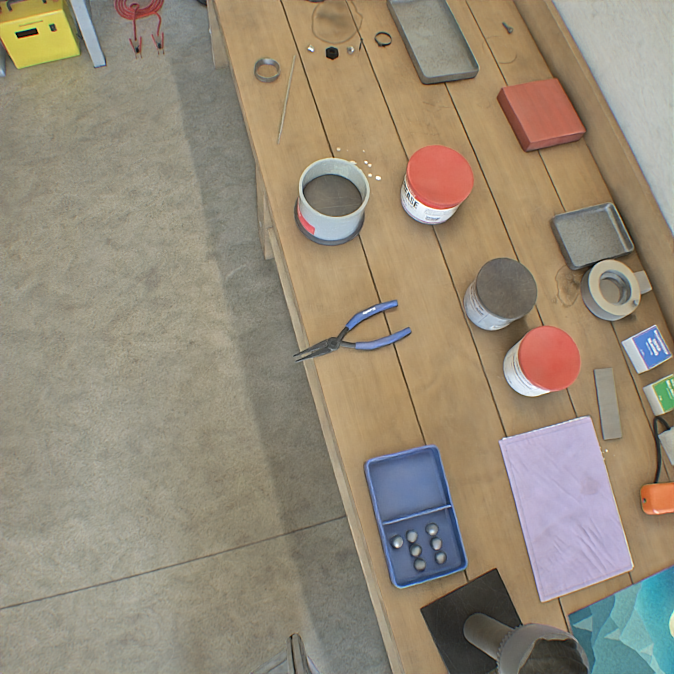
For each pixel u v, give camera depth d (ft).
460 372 3.158
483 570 2.867
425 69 3.724
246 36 3.639
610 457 3.128
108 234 6.219
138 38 7.034
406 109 3.621
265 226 5.585
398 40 3.788
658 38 2.948
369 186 3.419
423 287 3.274
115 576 5.245
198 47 7.098
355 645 5.346
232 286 6.231
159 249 6.245
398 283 3.262
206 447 5.714
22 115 6.513
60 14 6.148
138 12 7.121
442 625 2.739
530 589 2.866
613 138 3.460
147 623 5.161
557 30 3.672
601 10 3.308
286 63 3.611
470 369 3.170
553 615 2.840
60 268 6.038
